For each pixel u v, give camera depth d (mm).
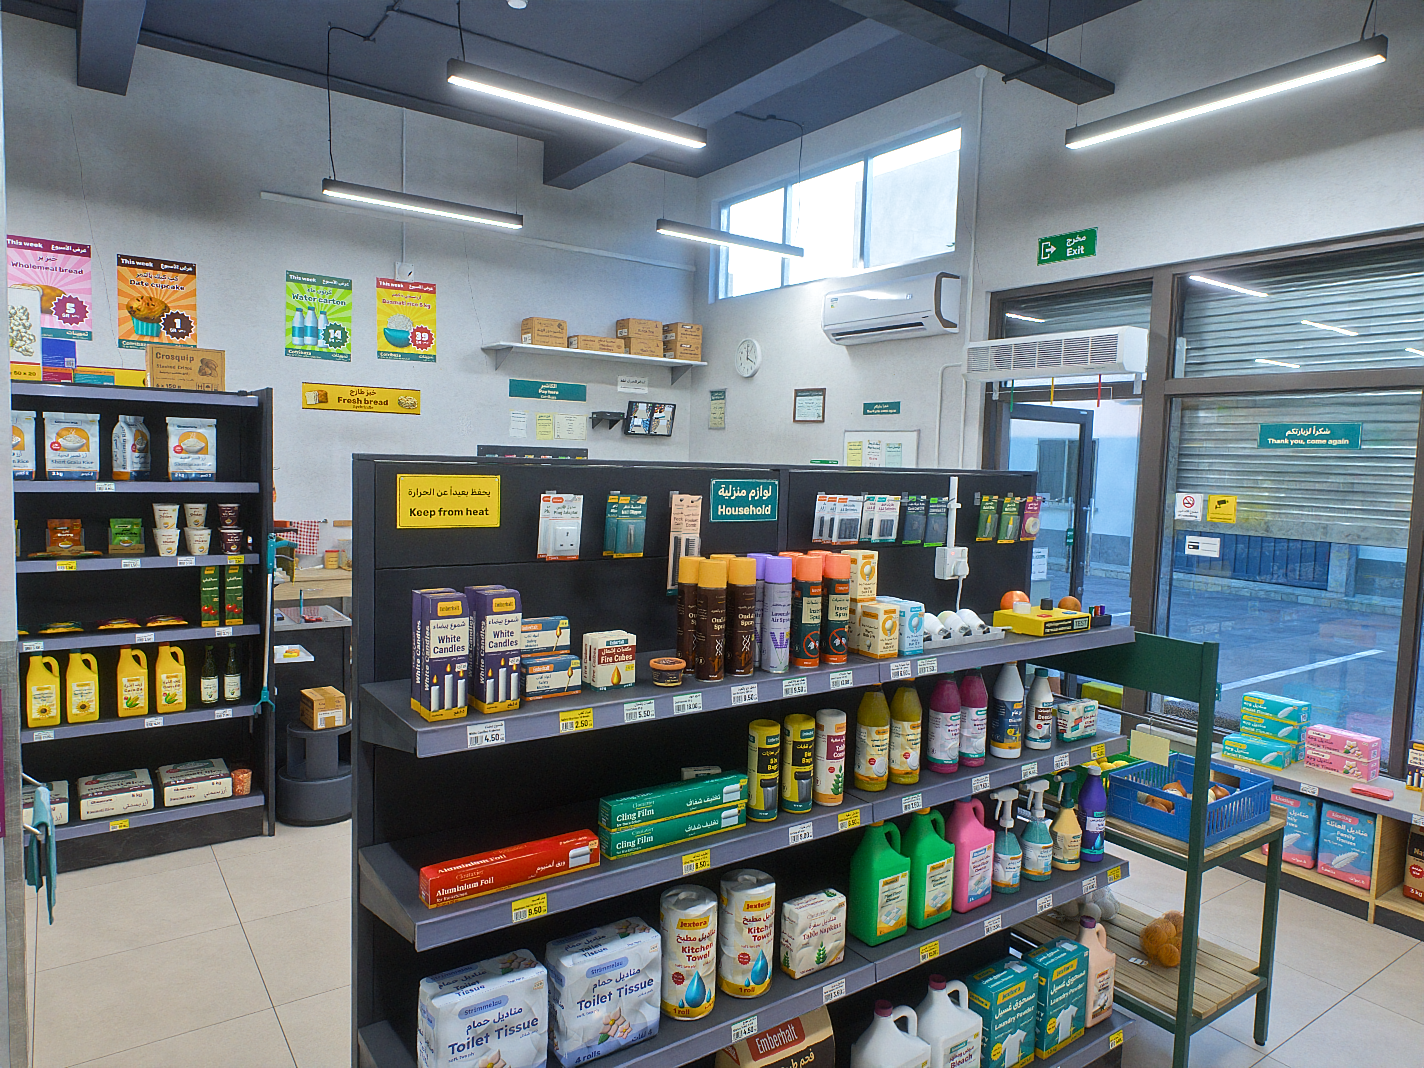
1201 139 4434
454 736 1456
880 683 2096
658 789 1782
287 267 6111
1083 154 4940
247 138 5916
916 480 2510
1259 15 4212
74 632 3779
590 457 7513
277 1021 2773
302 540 6223
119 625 3813
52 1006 2812
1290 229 4124
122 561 3743
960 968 2794
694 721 2146
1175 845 2548
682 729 2128
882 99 6039
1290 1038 2845
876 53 5361
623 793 1757
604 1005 1668
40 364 3898
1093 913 3016
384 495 1698
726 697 1761
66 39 5345
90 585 4007
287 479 6216
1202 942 2933
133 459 3820
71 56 5365
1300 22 4076
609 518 1942
